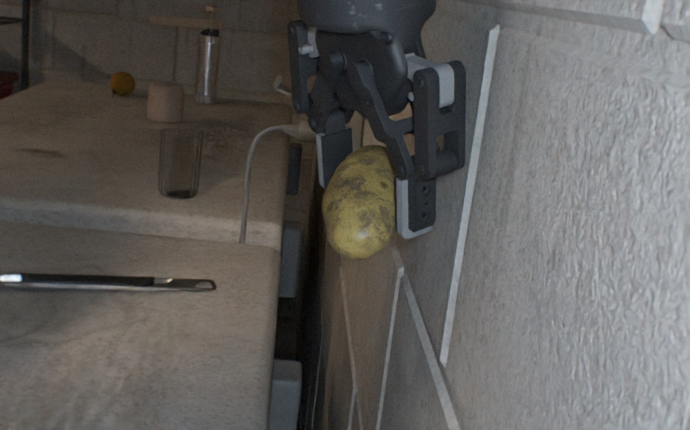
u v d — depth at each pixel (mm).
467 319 444
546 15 367
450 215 511
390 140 469
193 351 837
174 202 1341
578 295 287
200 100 2305
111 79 2259
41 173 1419
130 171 1500
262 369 822
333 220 487
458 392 448
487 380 393
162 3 2935
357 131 1164
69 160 1527
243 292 1004
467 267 456
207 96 2303
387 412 683
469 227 461
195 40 2969
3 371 755
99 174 1456
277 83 1177
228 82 3009
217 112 2197
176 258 1091
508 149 397
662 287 226
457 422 457
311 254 2399
